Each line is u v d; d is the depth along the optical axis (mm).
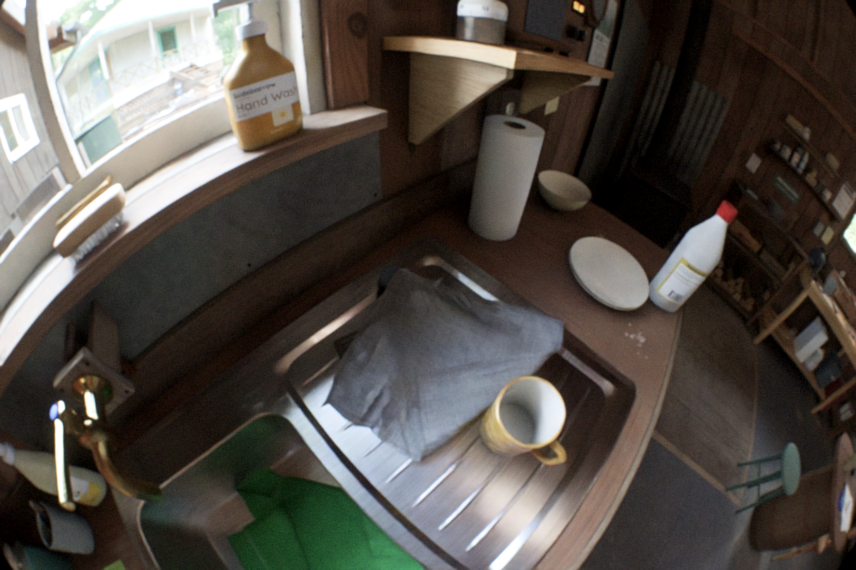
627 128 1975
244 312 390
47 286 110
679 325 452
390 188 512
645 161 1421
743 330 1461
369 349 378
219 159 237
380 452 320
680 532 653
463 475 304
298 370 386
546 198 647
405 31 320
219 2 124
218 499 331
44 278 117
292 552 302
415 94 395
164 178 221
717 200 1603
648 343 426
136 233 169
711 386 1184
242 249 350
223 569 239
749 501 579
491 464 313
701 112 1332
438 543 244
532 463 311
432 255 543
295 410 340
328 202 424
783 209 1002
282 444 406
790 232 998
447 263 531
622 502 852
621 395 363
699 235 359
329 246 459
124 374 244
